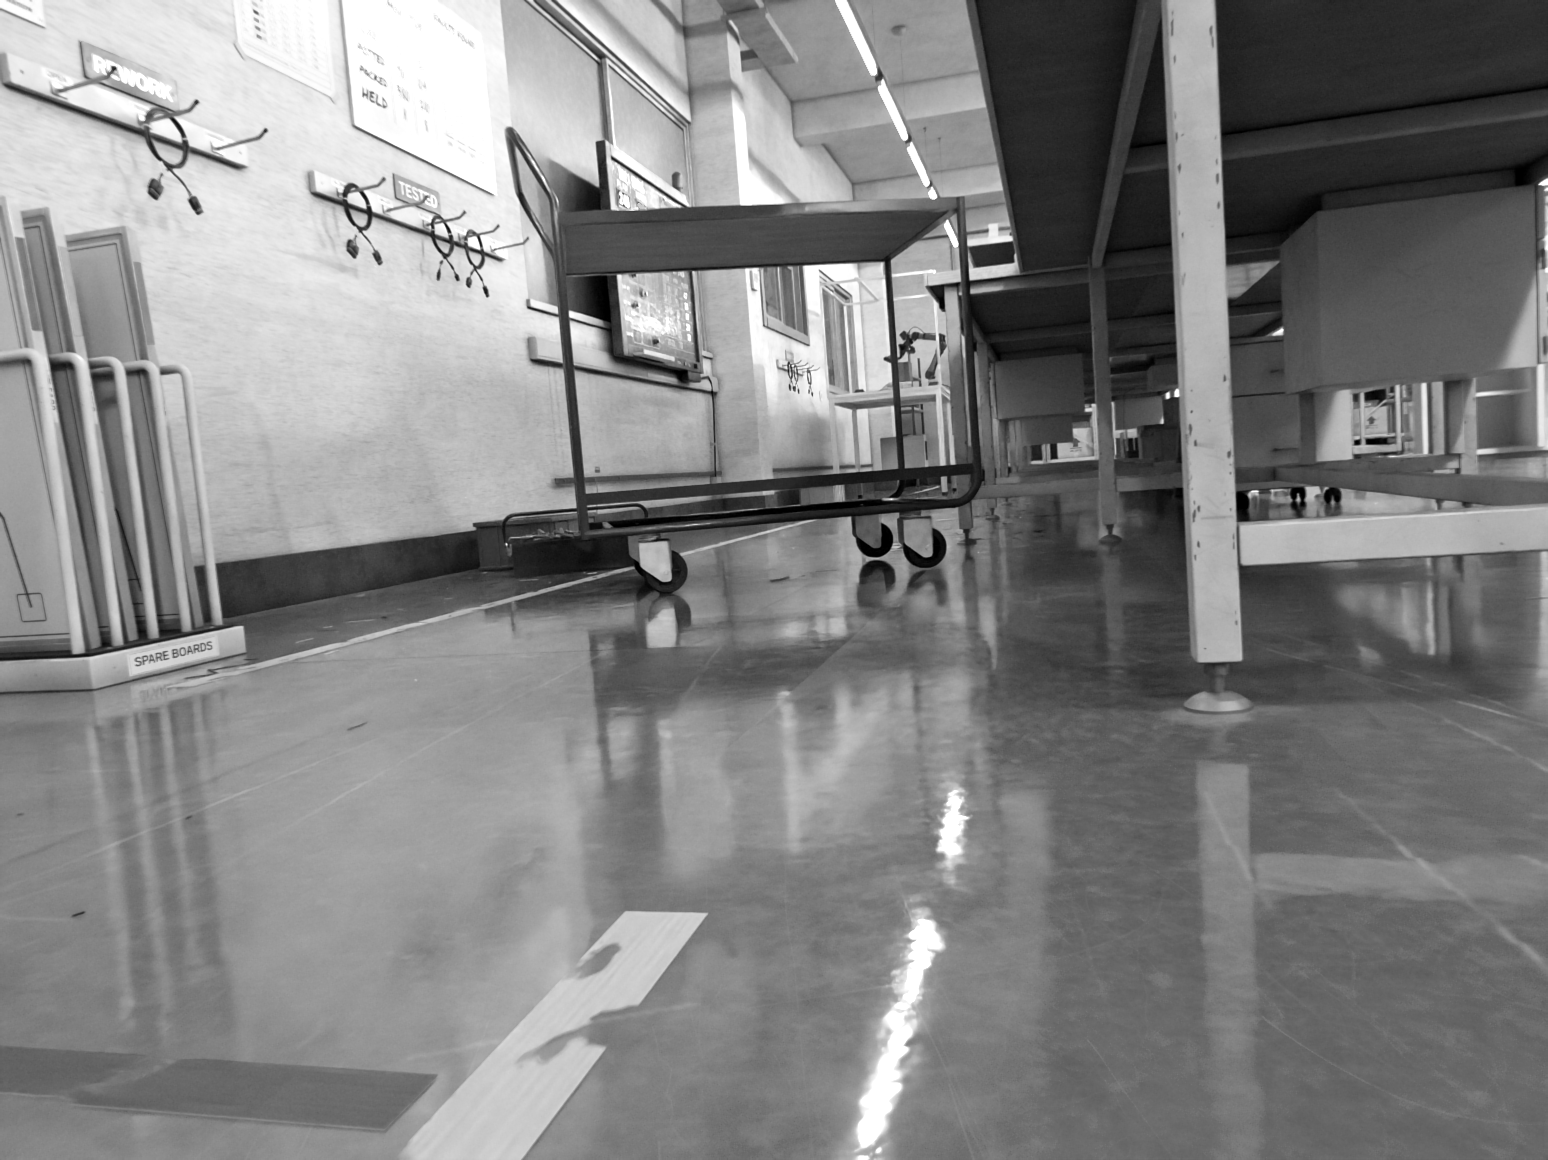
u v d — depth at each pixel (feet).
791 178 31.238
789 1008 1.686
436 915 2.182
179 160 9.054
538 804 2.911
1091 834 2.350
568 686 4.662
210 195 9.371
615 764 3.272
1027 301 12.462
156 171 8.812
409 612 8.473
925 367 47.971
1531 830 2.175
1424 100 5.978
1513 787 2.438
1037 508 17.481
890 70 29.775
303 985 1.906
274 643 7.106
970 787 2.759
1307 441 9.468
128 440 6.082
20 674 5.754
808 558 10.770
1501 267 7.802
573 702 4.296
